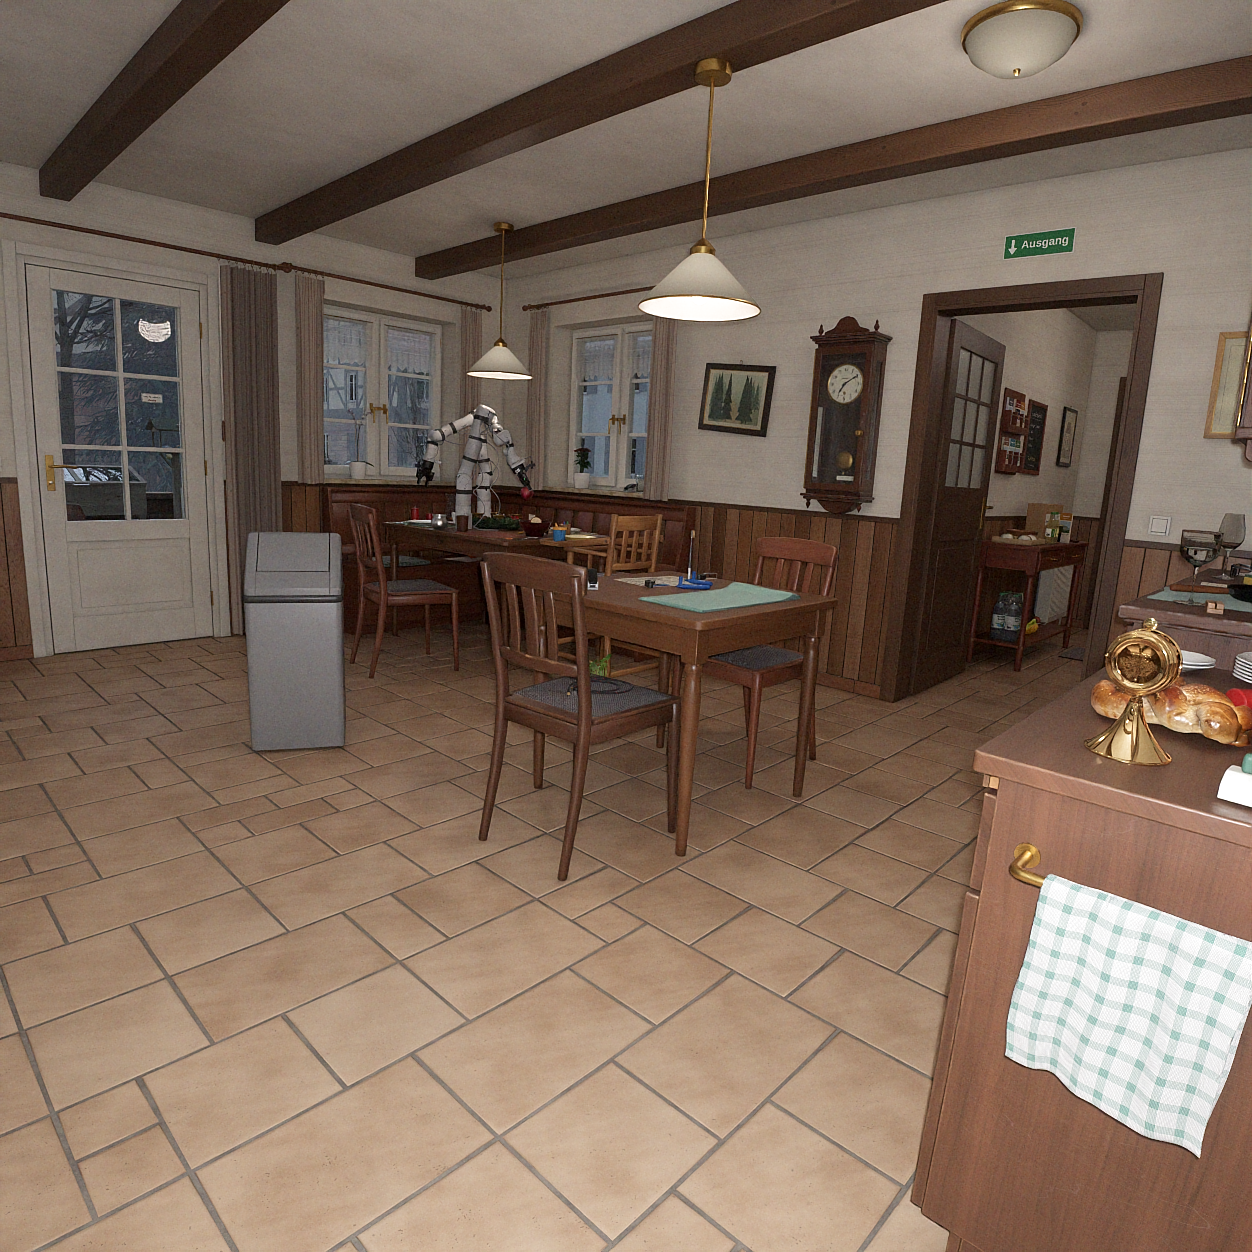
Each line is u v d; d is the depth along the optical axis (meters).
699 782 2.979
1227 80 2.310
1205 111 2.400
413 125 3.222
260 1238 1.120
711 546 4.915
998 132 2.792
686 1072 1.514
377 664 4.432
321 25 2.455
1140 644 0.975
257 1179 1.219
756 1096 1.460
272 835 2.375
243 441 4.707
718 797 2.848
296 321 4.818
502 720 2.390
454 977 1.765
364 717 3.522
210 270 4.475
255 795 2.647
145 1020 1.554
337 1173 1.243
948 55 2.452
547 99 2.809
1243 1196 0.841
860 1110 1.434
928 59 2.487
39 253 3.855
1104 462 6.584
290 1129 1.322
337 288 5.044
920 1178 1.131
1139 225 3.178
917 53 2.456
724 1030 1.639
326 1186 1.217
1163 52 2.309
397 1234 1.145
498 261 4.919
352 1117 1.358
